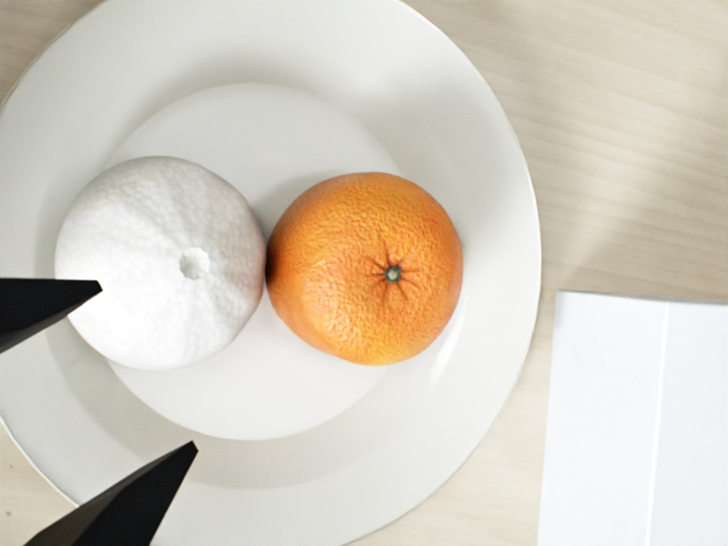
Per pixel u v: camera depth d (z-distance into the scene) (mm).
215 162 484
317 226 457
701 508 477
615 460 492
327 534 493
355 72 495
